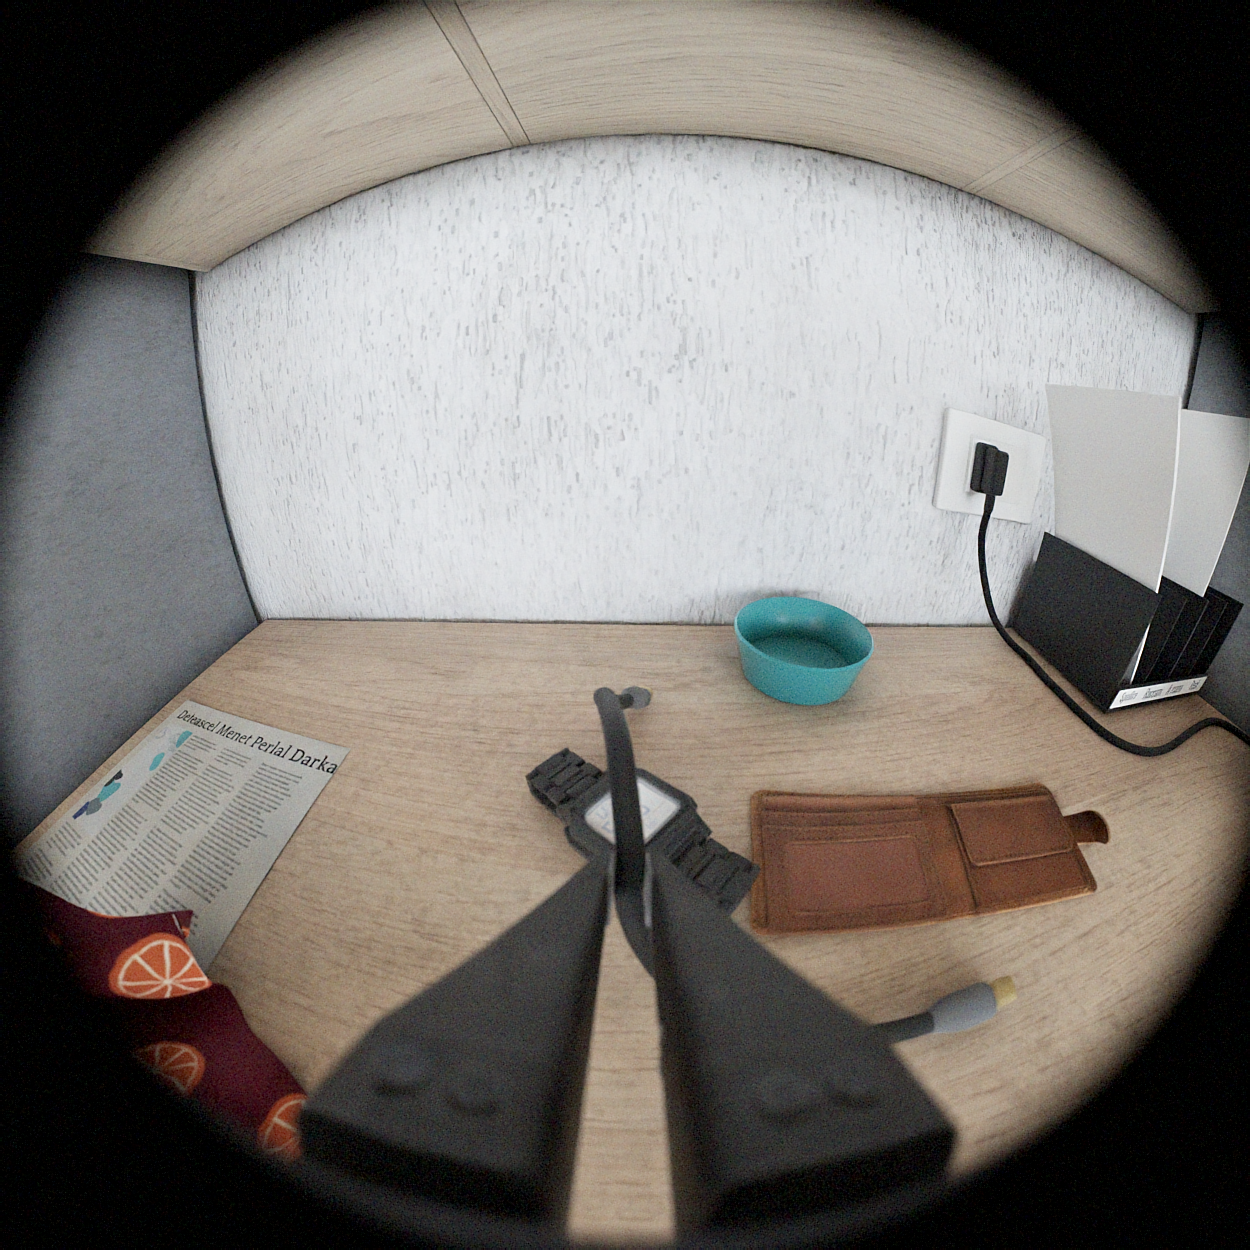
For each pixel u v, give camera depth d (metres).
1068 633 0.224
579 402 0.258
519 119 0.132
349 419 0.260
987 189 0.132
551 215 0.191
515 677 0.264
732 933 0.050
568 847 0.159
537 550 0.309
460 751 0.206
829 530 0.290
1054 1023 0.059
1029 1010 0.067
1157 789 0.120
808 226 0.184
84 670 0.145
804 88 0.099
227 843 0.128
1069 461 0.193
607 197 0.184
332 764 0.187
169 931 0.057
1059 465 0.206
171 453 0.212
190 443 0.230
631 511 0.293
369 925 0.115
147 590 0.205
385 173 0.155
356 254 0.194
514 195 0.182
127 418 0.161
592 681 0.260
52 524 0.117
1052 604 0.243
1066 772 0.154
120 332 0.132
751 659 0.237
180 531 0.236
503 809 0.175
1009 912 0.102
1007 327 0.192
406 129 0.119
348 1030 0.077
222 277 0.183
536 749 0.210
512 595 0.328
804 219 0.182
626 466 0.278
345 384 0.246
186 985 0.054
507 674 0.267
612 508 0.292
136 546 0.191
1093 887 0.092
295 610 0.347
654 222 0.193
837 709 0.229
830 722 0.220
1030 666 0.246
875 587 0.308
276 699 0.231
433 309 0.223
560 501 0.291
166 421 0.198
